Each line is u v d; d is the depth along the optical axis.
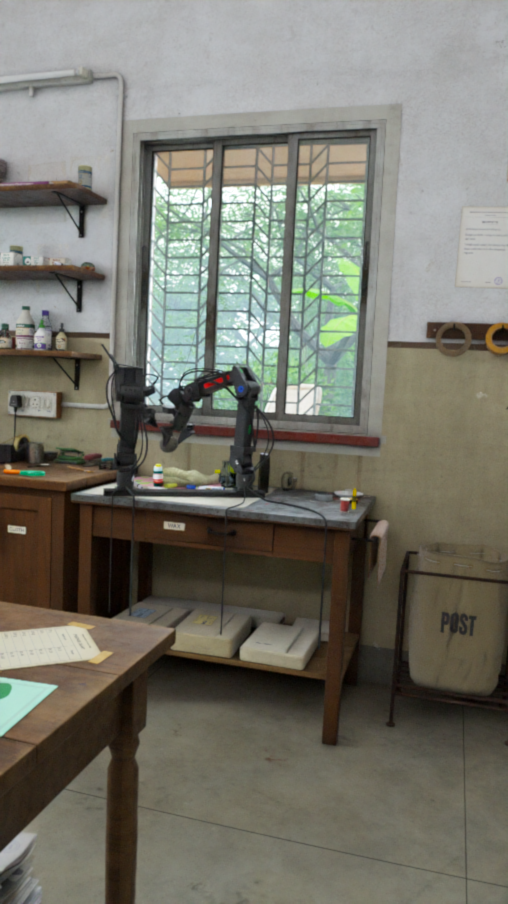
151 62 2.882
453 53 2.557
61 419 3.129
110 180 2.974
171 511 2.366
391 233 2.669
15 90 3.061
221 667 2.909
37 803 0.885
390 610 2.789
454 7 2.543
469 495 2.670
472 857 1.764
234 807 1.939
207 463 2.954
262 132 2.774
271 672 2.882
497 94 2.528
